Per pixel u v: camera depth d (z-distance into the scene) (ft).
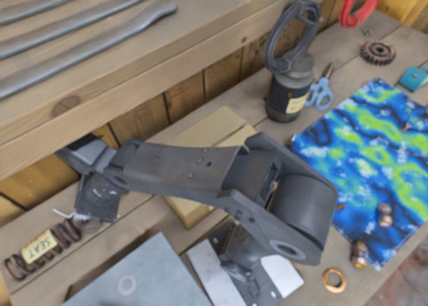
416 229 2.258
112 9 1.275
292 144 2.633
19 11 1.260
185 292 1.532
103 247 2.209
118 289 1.542
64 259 2.168
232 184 0.948
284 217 0.913
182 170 1.084
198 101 2.945
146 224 2.294
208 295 2.034
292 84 2.371
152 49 1.178
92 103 1.166
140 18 1.228
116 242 2.226
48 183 2.397
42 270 2.132
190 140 2.255
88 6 1.326
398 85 3.027
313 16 1.622
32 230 2.282
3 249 2.213
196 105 2.972
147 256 1.627
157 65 1.252
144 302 1.511
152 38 1.211
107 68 1.122
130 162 1.271
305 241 0.868
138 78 1.228
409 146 2.641
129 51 1.171
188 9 1.310
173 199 2.000
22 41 1.163
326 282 2.060
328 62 3.213
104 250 2.197
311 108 2.883
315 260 0.910
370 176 2.490
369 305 4.507
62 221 2.316
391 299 4.552
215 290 2.016
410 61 3.203
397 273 4.738
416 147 2.635
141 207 2.367
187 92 2.728
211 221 2.300
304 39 1.743
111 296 1.527
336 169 2.526
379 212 2.285
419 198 2.388
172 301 1.512
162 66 1.268
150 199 2.402
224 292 2.009
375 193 2.409
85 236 2.253
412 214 2.319
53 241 2.047
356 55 3.270
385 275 2.095
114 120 2.379
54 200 2.407
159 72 1.281
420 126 2.755
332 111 2.855
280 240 0.913
